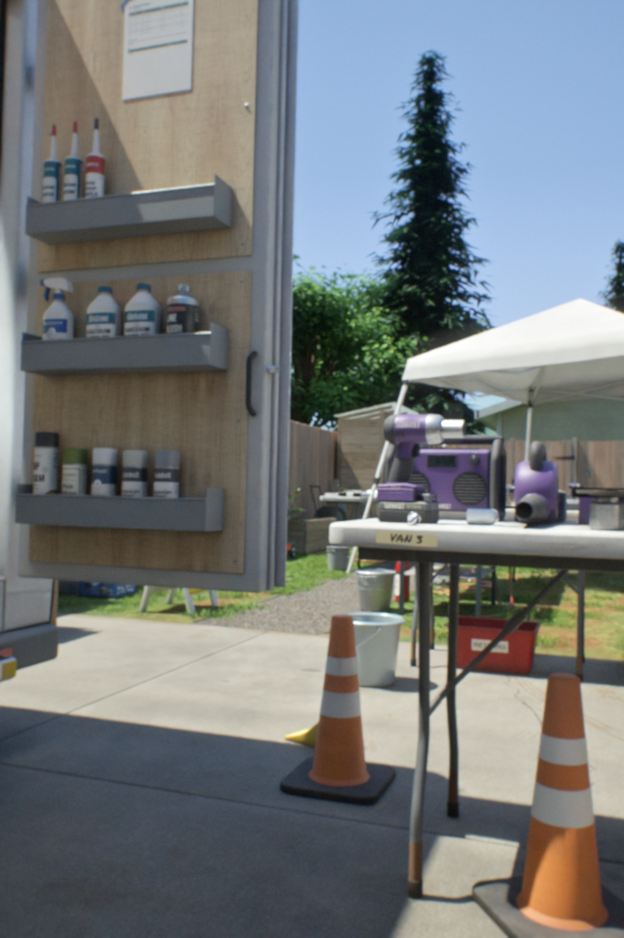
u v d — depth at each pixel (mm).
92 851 1808
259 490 2133
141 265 2276
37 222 2263
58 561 2322
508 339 7435
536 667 3838
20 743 2548
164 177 2256
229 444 2159
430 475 1994
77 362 2202
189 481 2194
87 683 3337
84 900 1595
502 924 1512
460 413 33258
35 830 1911
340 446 13659
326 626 4902
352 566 8666
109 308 2207
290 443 11799
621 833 1968
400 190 34483
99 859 1771
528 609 1795
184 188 2112
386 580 5509
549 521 1848
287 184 2225
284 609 5545
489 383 8878
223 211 2136
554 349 6678
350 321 21367
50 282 2292
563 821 1518
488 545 1535
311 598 6111
